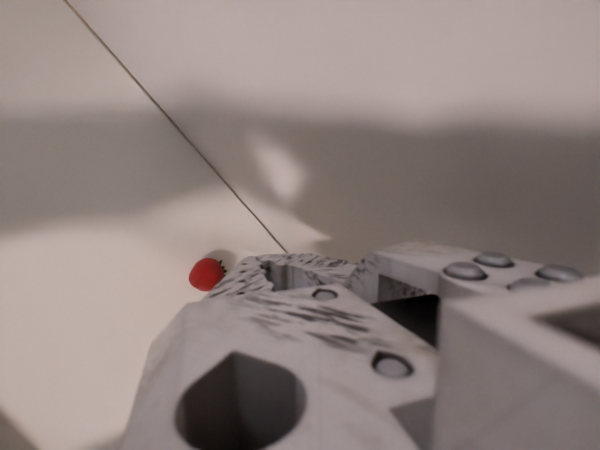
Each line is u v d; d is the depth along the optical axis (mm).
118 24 157
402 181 102
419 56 67
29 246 187
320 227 182
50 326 198
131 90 203
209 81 138
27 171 182
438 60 65
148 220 220
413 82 72
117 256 213
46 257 192
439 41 62
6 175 177
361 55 76
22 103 176
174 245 232
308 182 148
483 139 71
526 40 52
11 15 169
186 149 227
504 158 71
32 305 192
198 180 234
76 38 185
